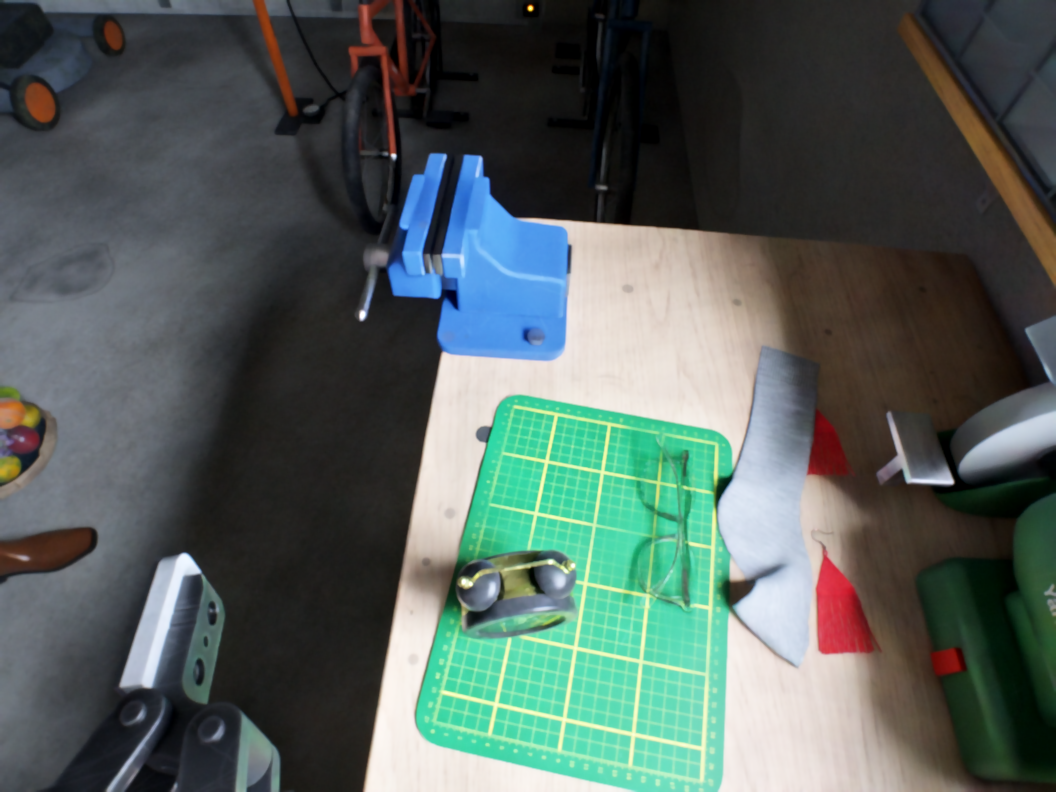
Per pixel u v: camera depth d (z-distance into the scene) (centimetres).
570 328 61.1
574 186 213.9
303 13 283.3
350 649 125.7
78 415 156.0
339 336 173.1
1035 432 38.1
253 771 12.4
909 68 83.8
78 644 124.0
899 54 86.5
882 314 63.5
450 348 57.8
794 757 40.1
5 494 136.6
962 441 41.8
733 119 169.8
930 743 40.6
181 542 137.5
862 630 44.8
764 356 59.5
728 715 41.6
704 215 197.1
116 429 153.9
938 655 41.8
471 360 58.5
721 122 182.2
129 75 253.2
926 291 65.7
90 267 186.9
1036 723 36.5
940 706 42.0
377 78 172.2
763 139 144.2
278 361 167.6
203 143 225.0
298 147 224.1
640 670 43.0
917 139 81.3
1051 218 39.7
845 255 68.5
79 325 173.3
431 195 53.3
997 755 36.4
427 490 50.8
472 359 58.6
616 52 164.2
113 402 158.6
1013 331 62.2
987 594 41.2
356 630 128.0
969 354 60.7
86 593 130.1
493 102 243.9
